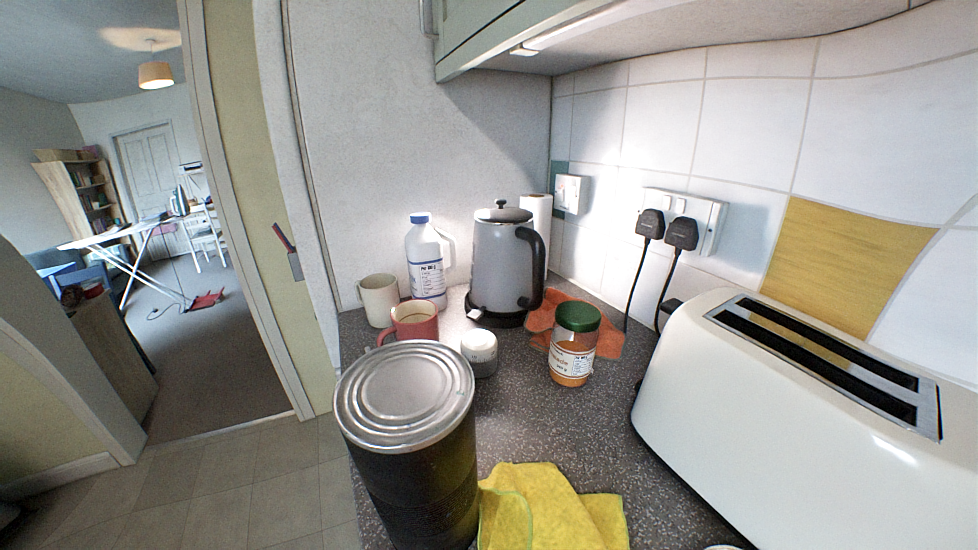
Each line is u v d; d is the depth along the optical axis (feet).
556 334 1.549
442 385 0.654
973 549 0.387
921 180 0.643
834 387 0.560
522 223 1.757
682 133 1.425
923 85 0.612
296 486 3.603
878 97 0.677
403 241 2.214
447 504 0.652
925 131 0.622
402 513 0.630
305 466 3.889
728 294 1.025
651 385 1.055
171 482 3.343
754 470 0.692
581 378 1.427
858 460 0.461
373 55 1.651
